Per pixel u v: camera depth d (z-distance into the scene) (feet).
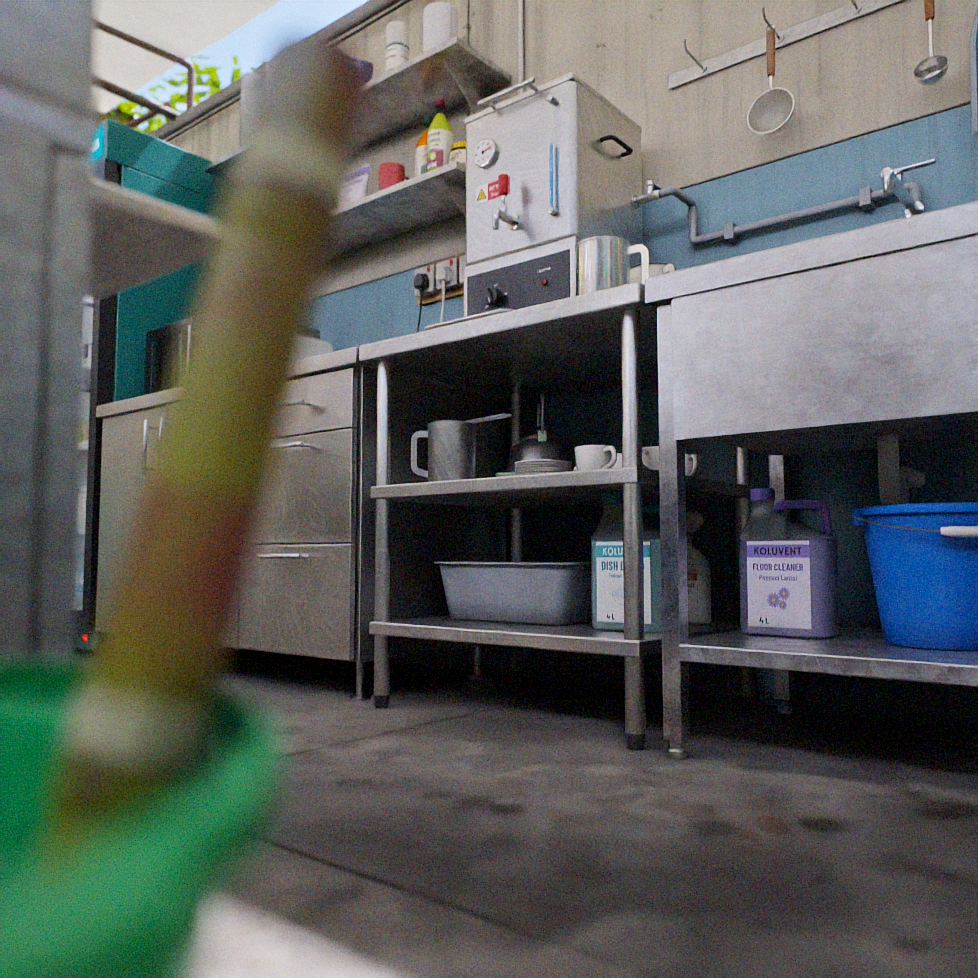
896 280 4.164
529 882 2.982
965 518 4.437
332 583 6.723
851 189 6.349
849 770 4.563
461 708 6.408
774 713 6.211
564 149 6.402
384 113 9.125
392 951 2.475
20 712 0.881
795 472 6.494
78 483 1.389
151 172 10.126
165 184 10.263
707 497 6.382
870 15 6.334
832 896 2.876
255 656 9.702
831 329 4.349
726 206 6.980
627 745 5.053
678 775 4.458
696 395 4.806
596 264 5.525
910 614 4.605
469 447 6.520
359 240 9.565
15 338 1.316
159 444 0.667
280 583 7.144
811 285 4.427
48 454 1.353
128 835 0.345
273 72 0.728
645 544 5.549
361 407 6.732
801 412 4.423
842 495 6.264
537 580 6.136
